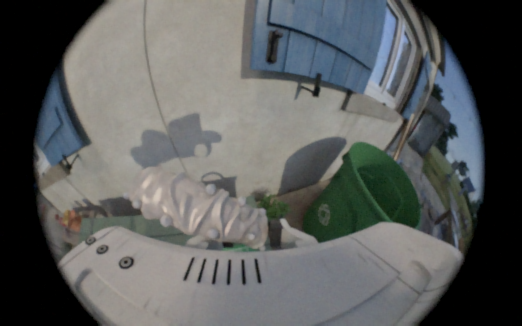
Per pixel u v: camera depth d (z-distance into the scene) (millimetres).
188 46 223
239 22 211
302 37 231
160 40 169
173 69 257
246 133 548
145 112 309
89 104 141
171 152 475
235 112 455
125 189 494
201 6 134
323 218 690
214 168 644
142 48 156
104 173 354
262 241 86
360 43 230
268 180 916
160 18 112
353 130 804
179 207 51
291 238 73
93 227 235
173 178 56
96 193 385
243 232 66
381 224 52
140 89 246
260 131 564
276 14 161
